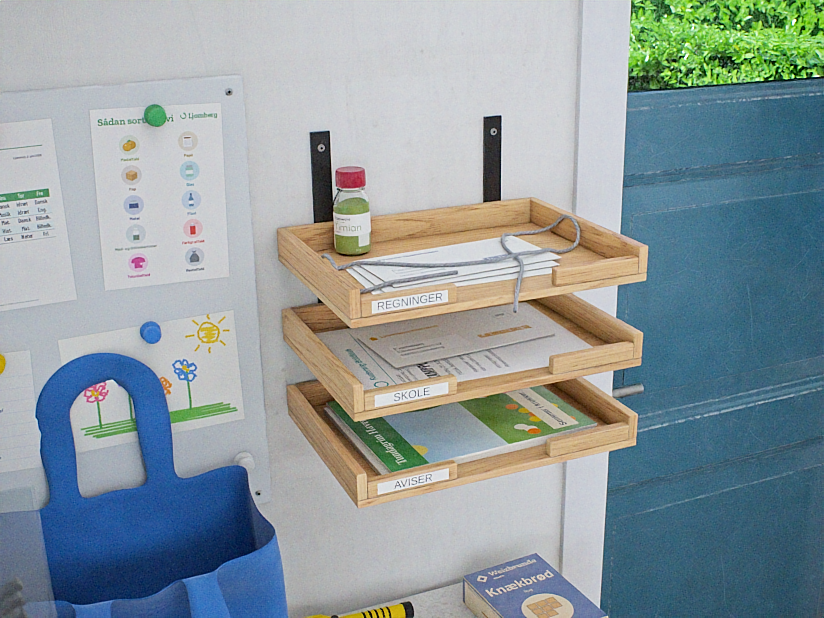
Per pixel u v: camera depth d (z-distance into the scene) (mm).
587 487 1600
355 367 1218
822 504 2225
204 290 1266
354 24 1251
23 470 1245
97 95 1149
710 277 1908
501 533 1579
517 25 1334
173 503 1304
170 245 1232
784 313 2009
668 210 1825
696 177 1835
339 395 1140
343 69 1262
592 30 1363
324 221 1307
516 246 1284
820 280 2020
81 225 1185
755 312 1978
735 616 2225
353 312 1064
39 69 1128
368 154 1309
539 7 1339
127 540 1284
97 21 1136
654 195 1812
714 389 2007
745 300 1959
